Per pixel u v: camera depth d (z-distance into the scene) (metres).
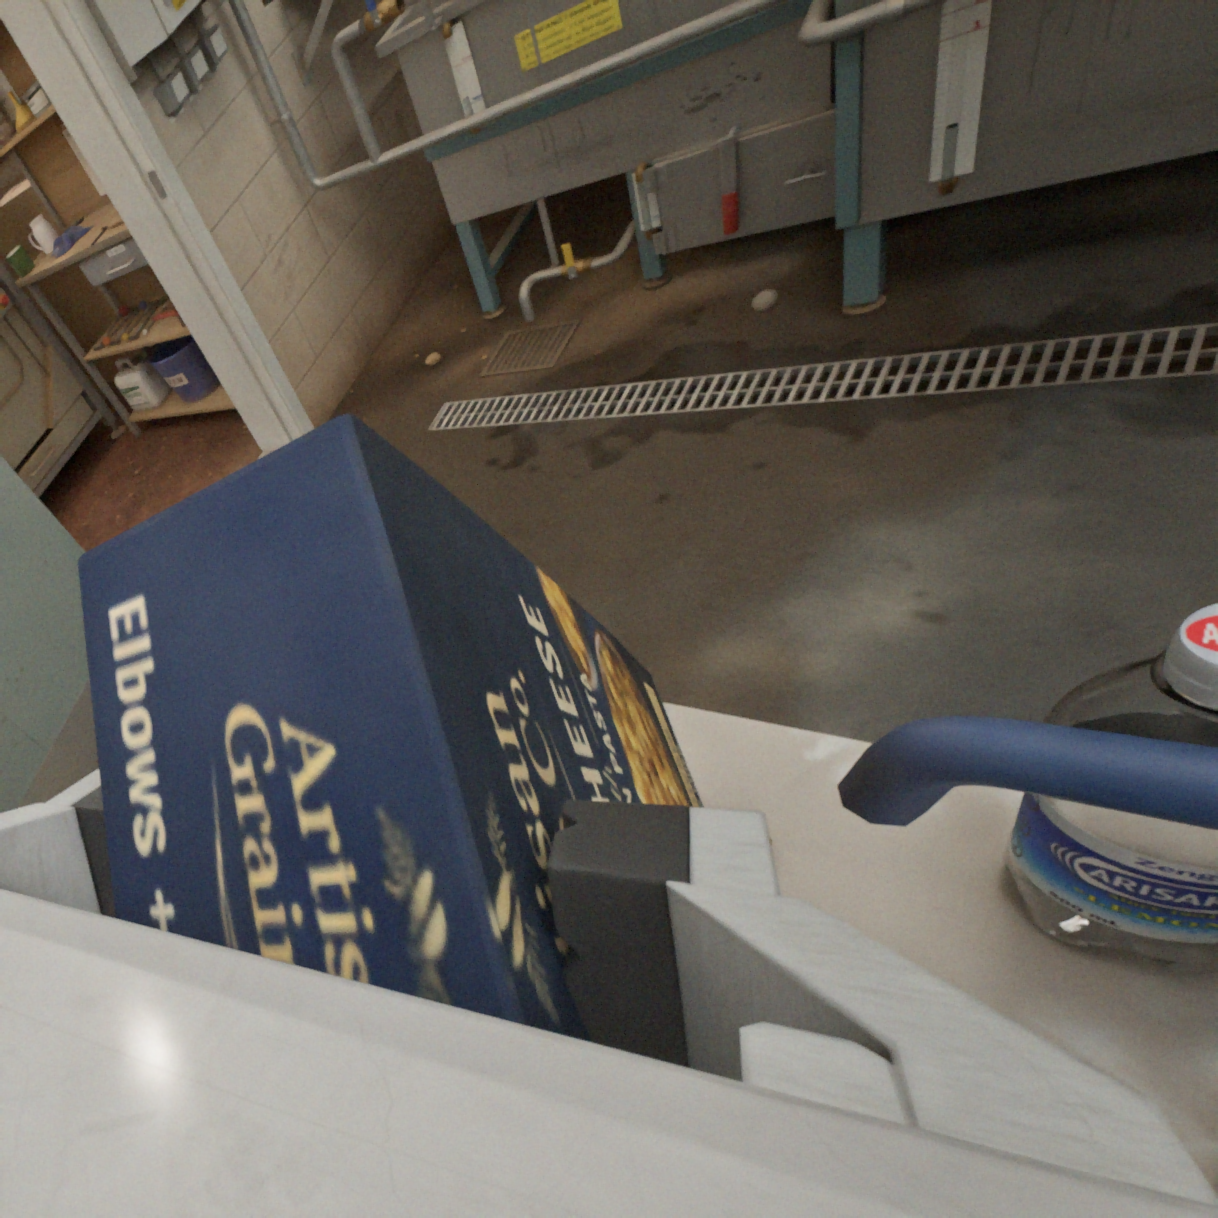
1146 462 1.088
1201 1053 0.301
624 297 1.963
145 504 2.923
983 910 0.360
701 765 0.470
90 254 2.483
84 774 1.950
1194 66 1.039
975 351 1.334
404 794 0.065
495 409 2.023
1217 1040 0.300
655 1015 0.059
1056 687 1.005
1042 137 1.173
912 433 1.313
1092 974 0.329
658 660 1.350
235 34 1.966
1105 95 1.104
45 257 2.816
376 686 0.069
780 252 1.734
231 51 1.969
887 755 0.135
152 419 3.369
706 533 1.437
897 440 1.322
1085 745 0.114
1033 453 1.182
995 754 0.121
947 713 1.058
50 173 2.754
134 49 1.710
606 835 0.064
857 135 1.281
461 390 2.148
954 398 1.305
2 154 2.586
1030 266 1.360
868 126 1.278
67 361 3.253
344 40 1.798
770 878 0.053
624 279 2.005
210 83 1.948
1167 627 0.974
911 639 1.136
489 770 0.068
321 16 1.985
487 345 2.198
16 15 1.768
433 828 0.063
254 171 2.093
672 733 0.199
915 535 1.216
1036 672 1.026
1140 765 0.109
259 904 0.073
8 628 1.763
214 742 0.081
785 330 1.599
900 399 1.362
